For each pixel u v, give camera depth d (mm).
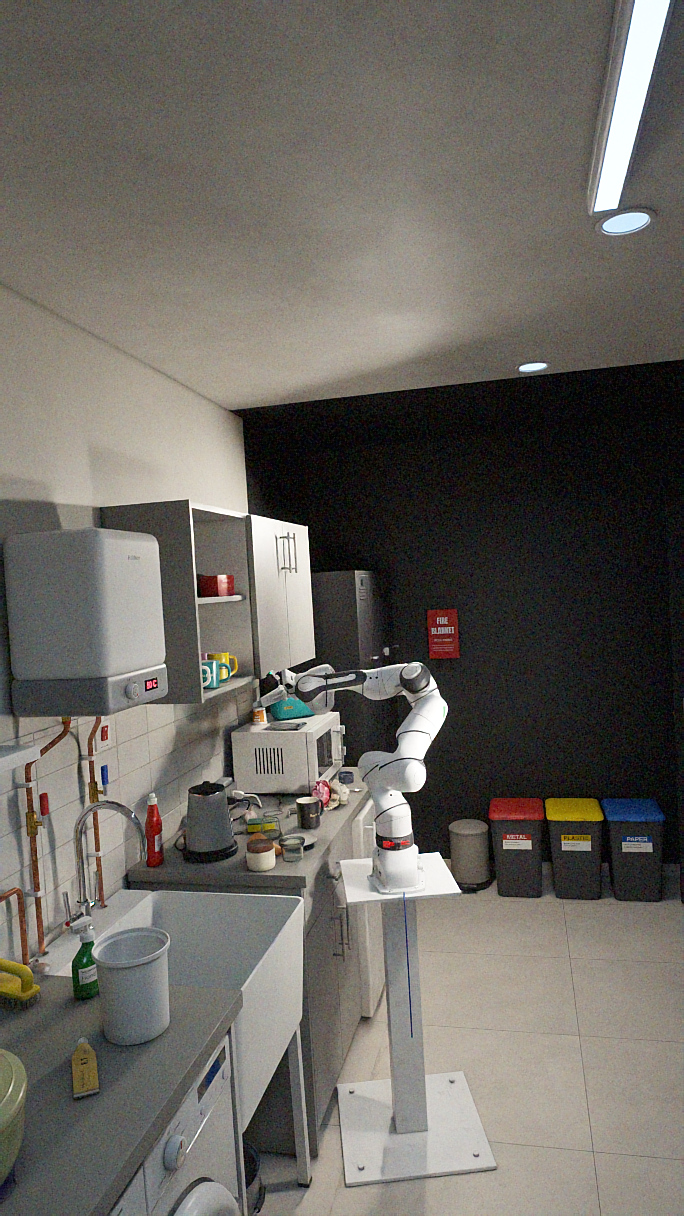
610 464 4220
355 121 1336
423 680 2486
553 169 1533
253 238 1767
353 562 4575
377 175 1521
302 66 1184
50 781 2028
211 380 2942
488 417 3922
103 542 1818
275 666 2991
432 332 2520
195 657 2296
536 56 1189
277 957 1927
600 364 3023
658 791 4240
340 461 4565
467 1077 2636
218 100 1255
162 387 2807
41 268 1855
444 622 4427
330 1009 2500
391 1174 2197
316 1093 2299
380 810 2343
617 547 4231
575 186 1606
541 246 1897
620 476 4211
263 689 3728
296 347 2598
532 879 4080
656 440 4160
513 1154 2262
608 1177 2149
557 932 3676
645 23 1045
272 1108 2308
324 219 1695
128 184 1499
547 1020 2948
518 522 4347
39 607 1831
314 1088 2282
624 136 1324
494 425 4139
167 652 2316
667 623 4190
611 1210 2034
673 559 3822
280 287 2068
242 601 2815
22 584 1839
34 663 1842
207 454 3190
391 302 2228
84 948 1619
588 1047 2761
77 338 2266
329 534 4601
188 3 1039
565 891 4042
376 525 4533
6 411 1931
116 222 1650
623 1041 2782
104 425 2395
